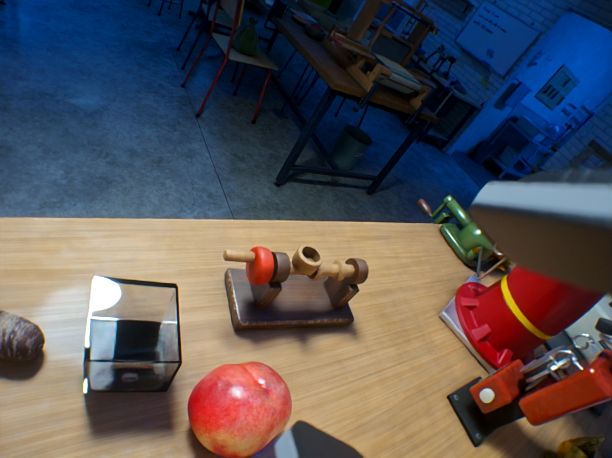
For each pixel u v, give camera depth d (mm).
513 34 3536
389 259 649
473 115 4023
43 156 1486
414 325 558
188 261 443
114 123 1867
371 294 561
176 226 471
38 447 247
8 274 321
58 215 1335
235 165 2117
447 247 789
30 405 262
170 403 320
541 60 3864
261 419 274
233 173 2056
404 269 650
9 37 1947
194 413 279
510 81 3685
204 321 398
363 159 3019
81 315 334
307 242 574
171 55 2752
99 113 1864
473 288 666
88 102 1883
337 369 436
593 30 3779
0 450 235
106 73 2160
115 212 1485
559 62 4027
